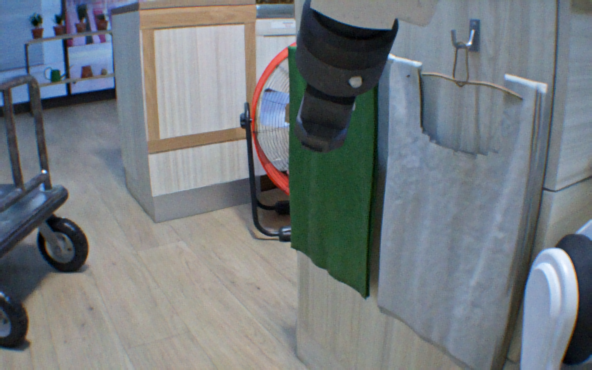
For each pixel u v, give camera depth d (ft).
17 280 5.075
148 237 6.255
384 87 2.550
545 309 1.464
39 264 5.467
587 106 1.773
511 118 1.805
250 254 5.825
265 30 6.900
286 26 7.049
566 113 1.679
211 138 6.786
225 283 5.192
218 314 4.636
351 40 1.330
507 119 1.825
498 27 1.854
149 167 6.444
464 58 2.052
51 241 5.117
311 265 3.541
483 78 1.985
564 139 1.717
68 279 5.170
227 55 6.576
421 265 2.382
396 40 2.399
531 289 1.605
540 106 1.662
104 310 4.627
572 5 1.541
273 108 6.079
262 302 4.843
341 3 1.238
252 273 5.397
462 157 2.045
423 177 2.296
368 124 2.545
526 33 1.742
